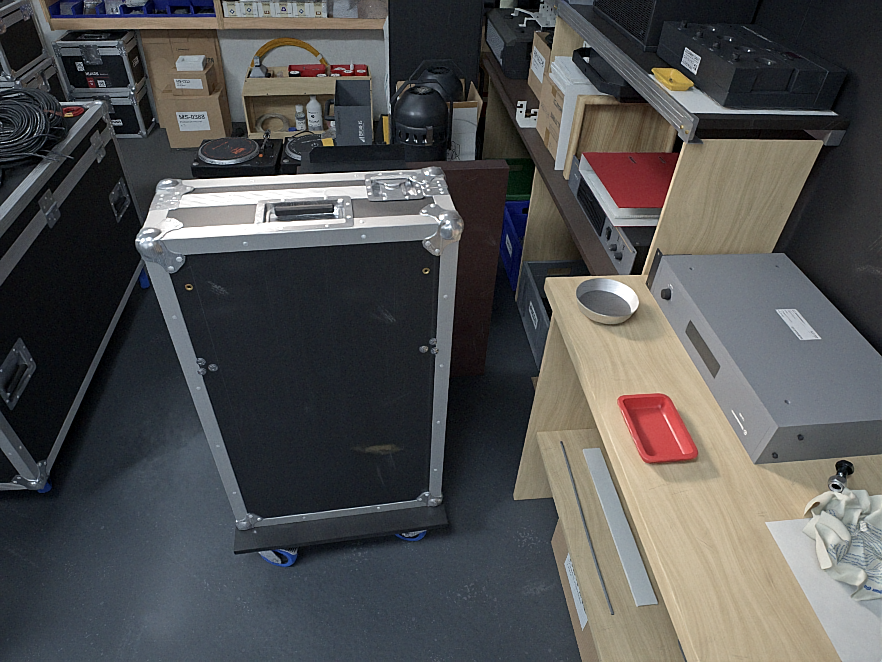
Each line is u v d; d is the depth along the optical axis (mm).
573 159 1603
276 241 952
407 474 1440
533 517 1695
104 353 2130
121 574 1516
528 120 1997
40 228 1599
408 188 1098
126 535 1600
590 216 1484
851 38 1040
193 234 928
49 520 1621
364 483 1434
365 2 3374
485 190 1630
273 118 3567
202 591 1494
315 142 3289
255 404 1191
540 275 2331
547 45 1945
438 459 1418
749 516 808
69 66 3204
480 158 3147
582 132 1614
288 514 1467
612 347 1062
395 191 1073
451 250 1022
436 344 1164
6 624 1406
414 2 2383
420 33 2462
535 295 2133
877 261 1011
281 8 3205
